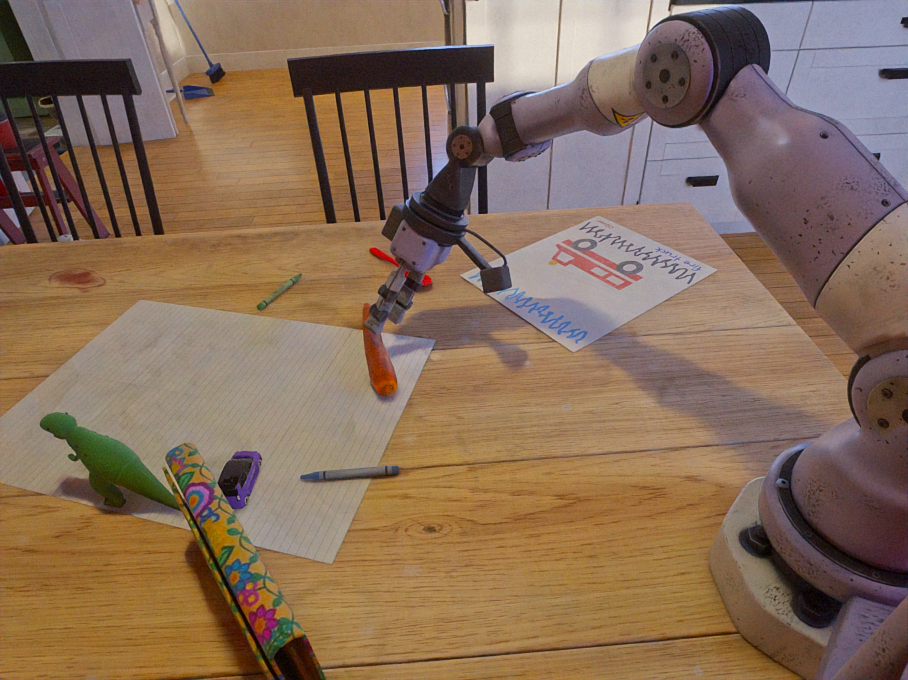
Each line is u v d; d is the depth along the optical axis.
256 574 0.345
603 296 0.740
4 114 2.097
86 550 0.478
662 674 0.388
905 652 0.184
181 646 0.413
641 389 0.606
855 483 0.316
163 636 0.419
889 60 1.914
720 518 0.481
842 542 0.337
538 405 0.593
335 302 0.754
